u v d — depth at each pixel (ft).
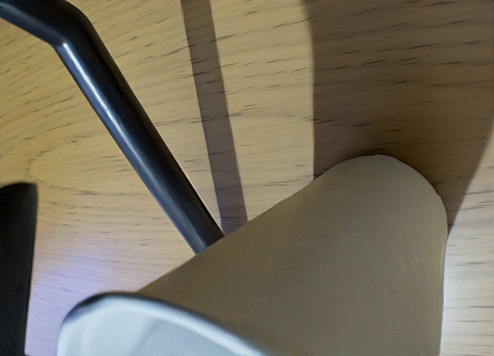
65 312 0.892
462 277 0.424
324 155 0.464
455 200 0.405
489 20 0.339
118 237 0.695
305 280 0.202
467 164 0.389
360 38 0.404
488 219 0.393
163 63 0.534
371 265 0.231
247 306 0.176
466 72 0.364
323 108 0.447
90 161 0.670
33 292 0.951
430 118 0.394
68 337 0.216
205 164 0.551
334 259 0.225
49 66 0.654
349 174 0.368
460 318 0.438
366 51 0.405
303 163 0.480
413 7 0.369
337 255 0.228
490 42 0.344
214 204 0.565
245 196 0.535
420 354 0.204
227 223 0.564
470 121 0.375
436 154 0.402
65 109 0.664
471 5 0.342
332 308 0.187
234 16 0.464
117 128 0.406
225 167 0.536
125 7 0.537
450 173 0.400
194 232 0.485
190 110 0.536
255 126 0.496
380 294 0.214
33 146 0.747
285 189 0.502
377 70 0.406
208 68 0.503
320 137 0.460
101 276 0.761
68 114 0.664
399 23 0.381
